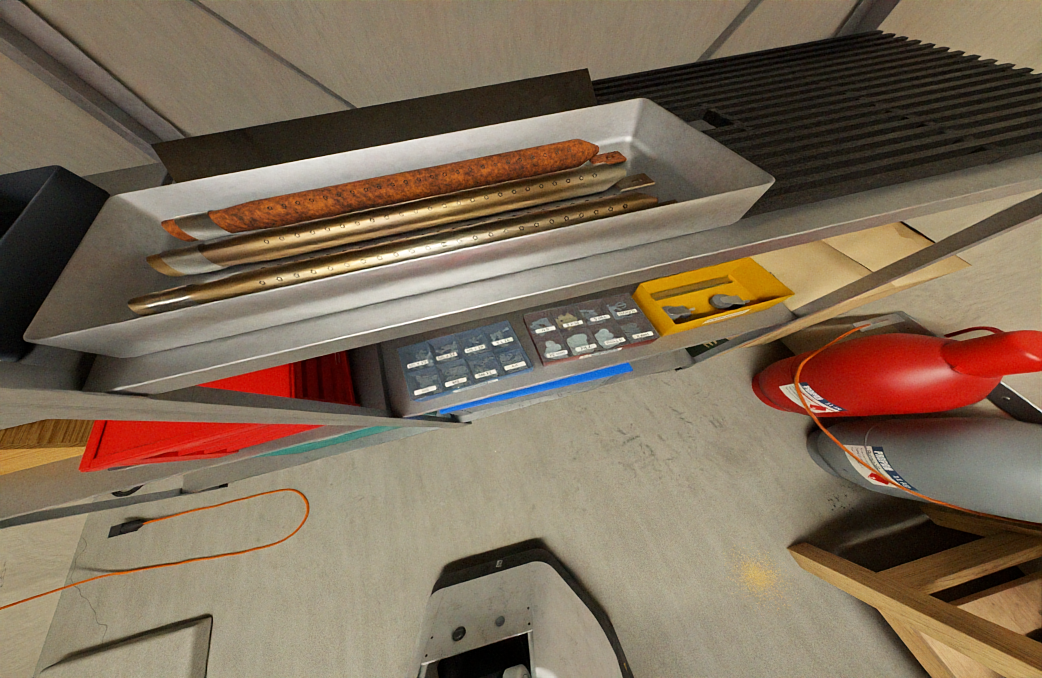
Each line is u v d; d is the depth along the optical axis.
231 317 0.169
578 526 0.878
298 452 0.900
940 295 0.702
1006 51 0.485
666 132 0.241
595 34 0.326
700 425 1.008
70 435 0.504
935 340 0.628
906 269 0.429
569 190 0.220
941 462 0.610
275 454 0.820
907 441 0.676
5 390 0.140
